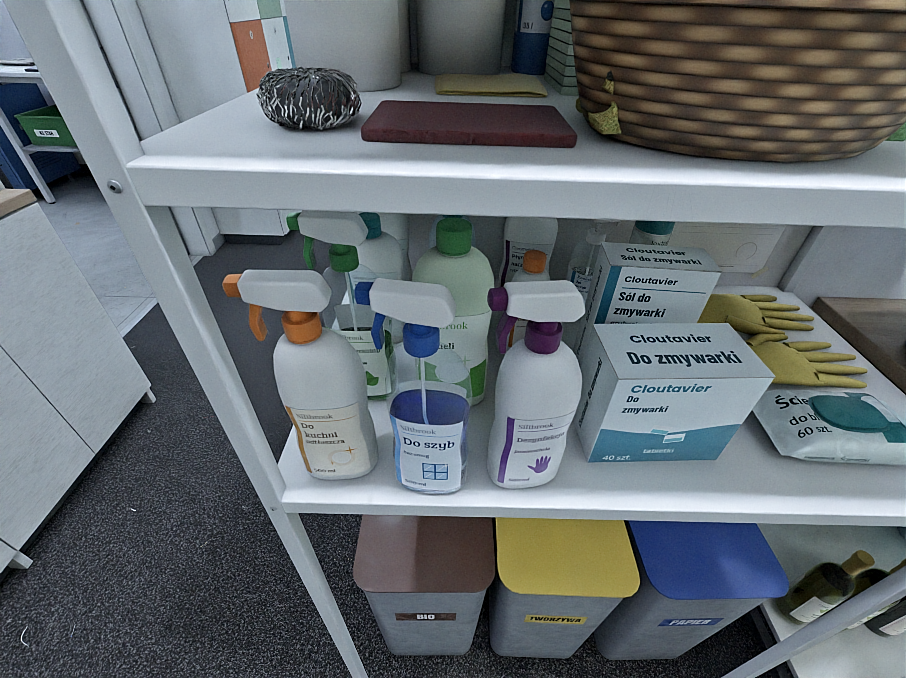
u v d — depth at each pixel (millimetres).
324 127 308
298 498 477
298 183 245
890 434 511
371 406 586
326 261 2722
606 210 254
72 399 1363
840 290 875
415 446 428
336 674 1080
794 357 665
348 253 465
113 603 1190
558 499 485
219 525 1370
